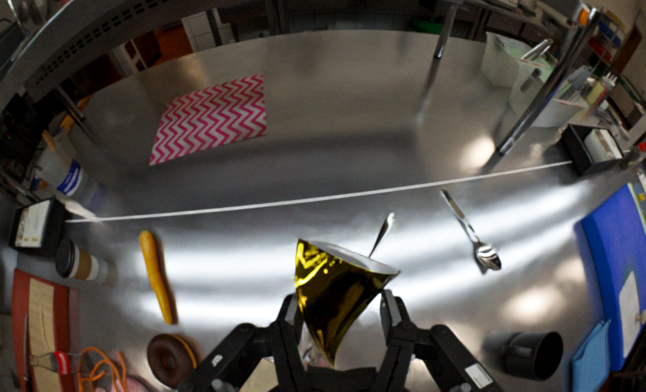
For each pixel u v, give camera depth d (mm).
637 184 444
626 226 307
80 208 396
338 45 716
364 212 415
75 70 243
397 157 477
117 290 311
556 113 476
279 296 340
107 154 490
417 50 721
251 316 320
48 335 165
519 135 414
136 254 356
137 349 257
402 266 365
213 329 303
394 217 405
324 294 130
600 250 304
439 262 366
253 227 398
